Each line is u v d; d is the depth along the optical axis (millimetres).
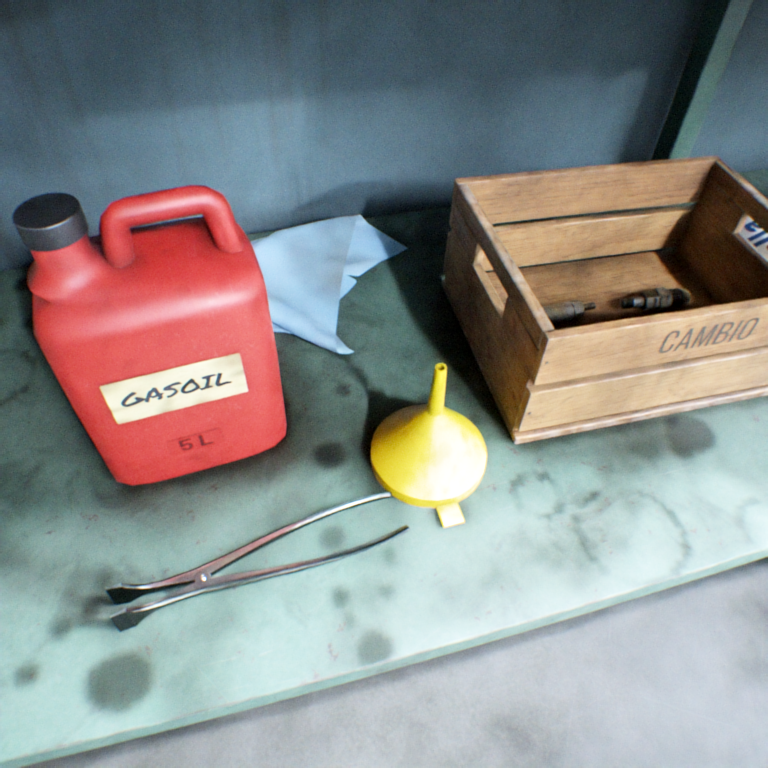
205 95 756
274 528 580
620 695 673
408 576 553
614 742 641
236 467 623
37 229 413
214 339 493
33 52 666
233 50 726
